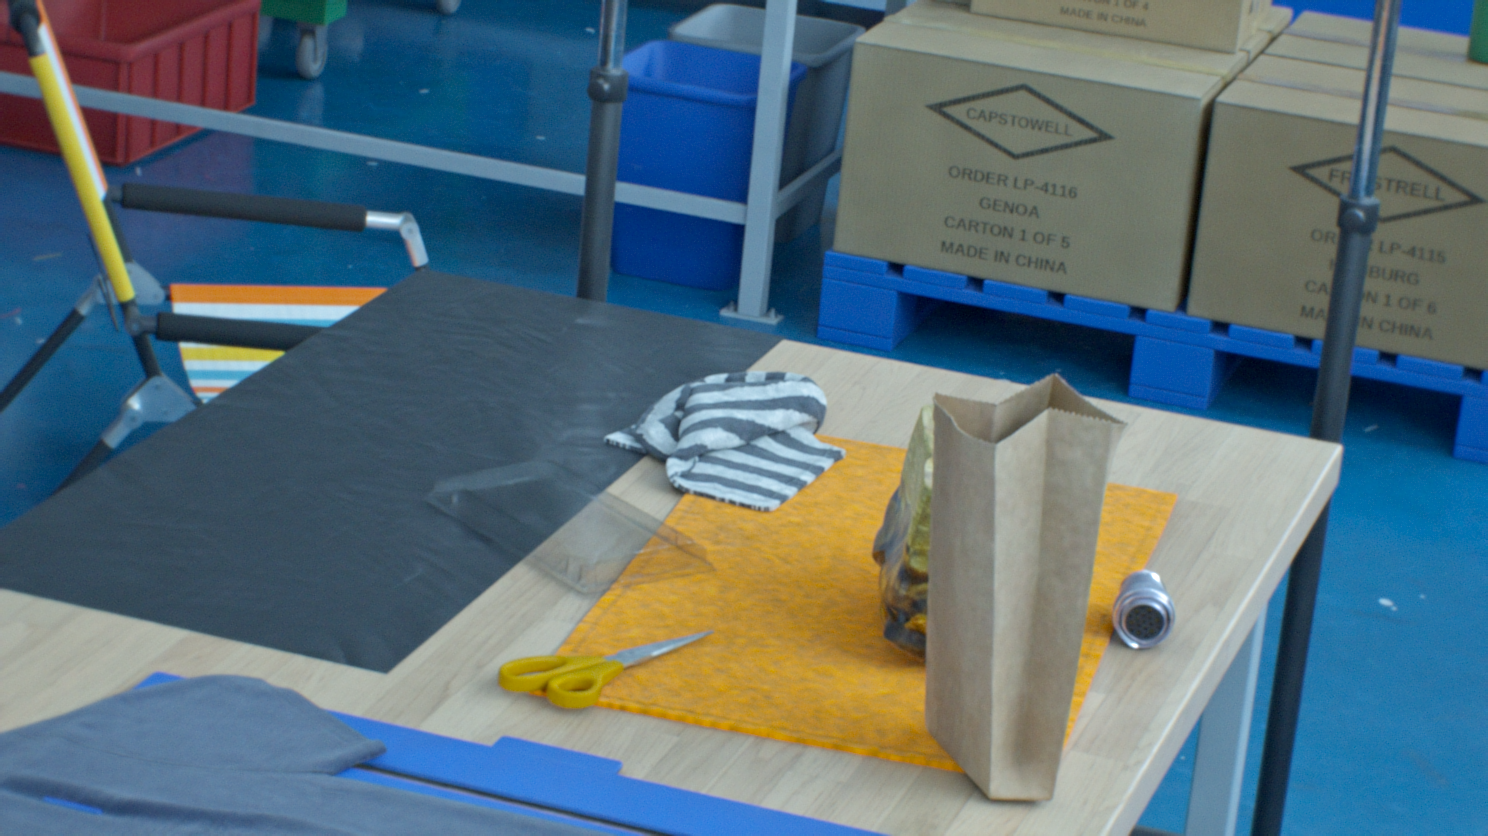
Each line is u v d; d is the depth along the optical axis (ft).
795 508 10.208
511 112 24.742
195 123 21.683
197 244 21.305
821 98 22.208
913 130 20.232
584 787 8.361
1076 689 9.184
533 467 10.355
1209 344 20.017
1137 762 8.833
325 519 9.832
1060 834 8.414
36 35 15.578
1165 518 10.407
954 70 20.065
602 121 12.751
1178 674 9.374
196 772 8.209
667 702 8.877
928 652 8.742
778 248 22.310
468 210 22.464
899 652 9.304
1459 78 20.688
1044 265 20.216
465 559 9.655
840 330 20.658
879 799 8.502
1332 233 19.668
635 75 21.635
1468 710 16.493
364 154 21.402
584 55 26.423
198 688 8.631
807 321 20.994
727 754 8.660
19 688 8.636
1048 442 8.302
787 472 10.396
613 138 12.782
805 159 22.243
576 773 8.427
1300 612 12.467
